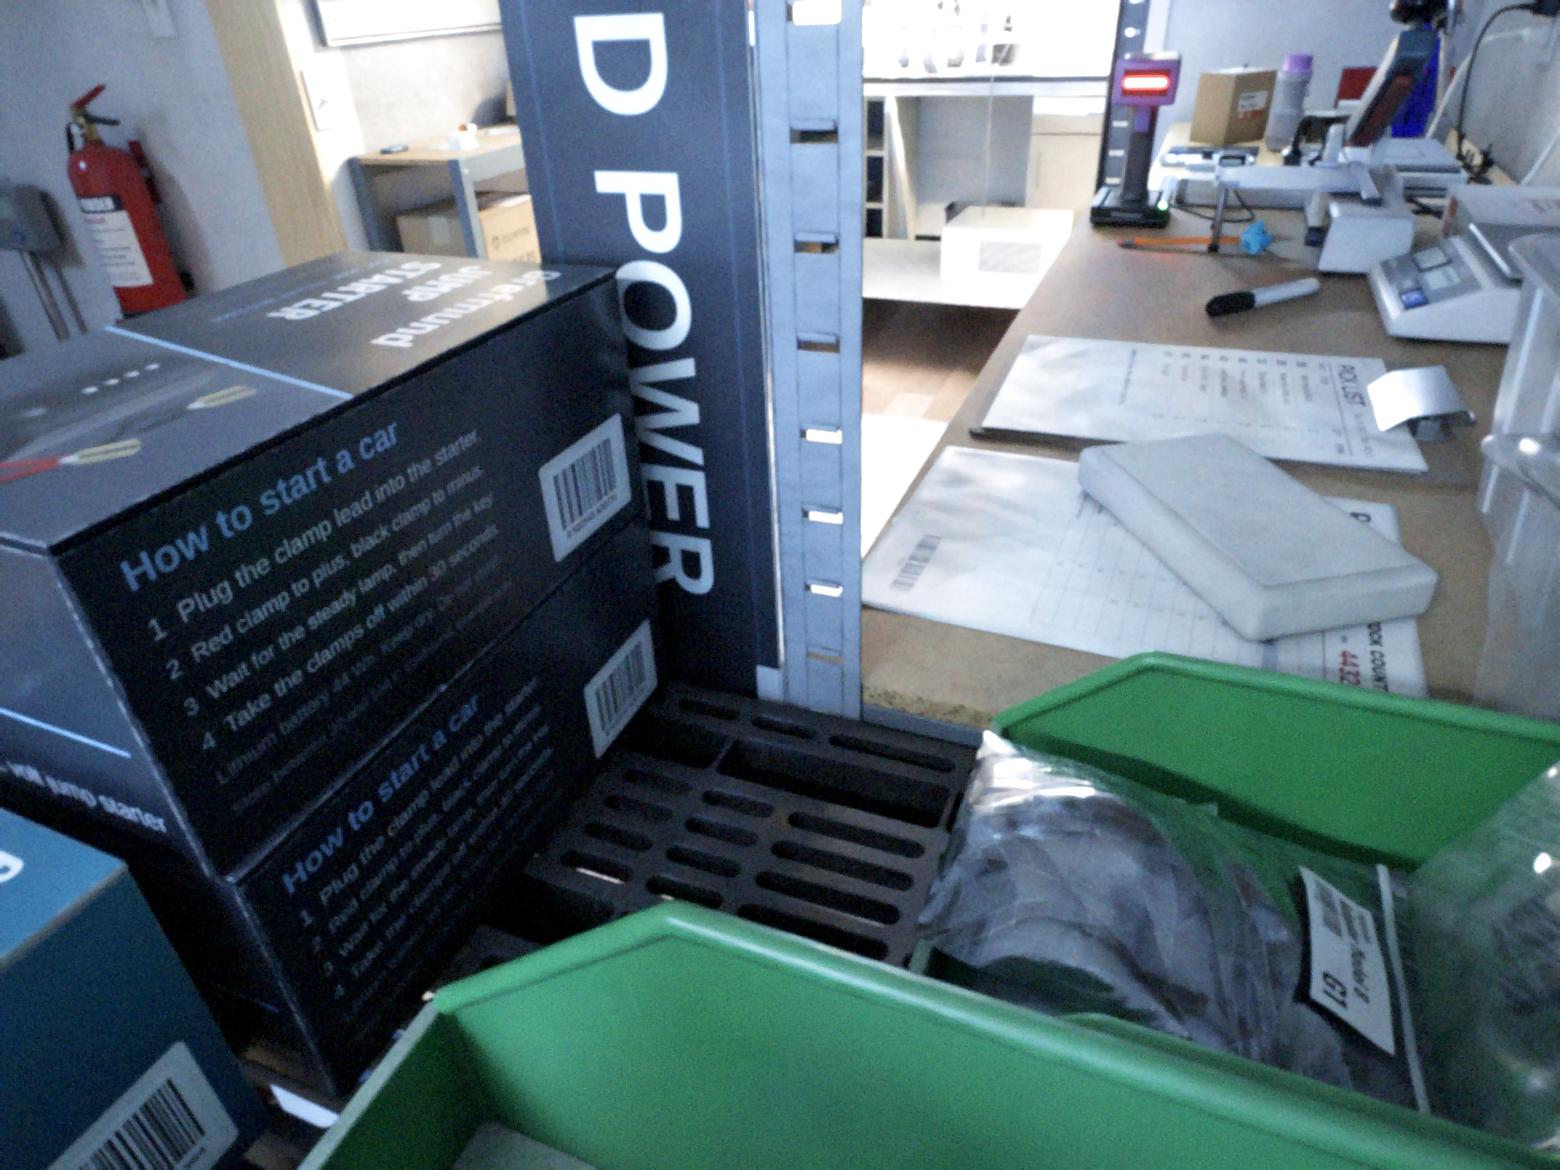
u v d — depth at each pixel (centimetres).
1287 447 65.5
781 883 39.6
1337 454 64.2
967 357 349.3
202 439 25.4
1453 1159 16.1
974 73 291.8
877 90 306.0
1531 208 98.8
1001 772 34.4
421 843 33.6
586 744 43.3
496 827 37.8
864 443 289.8
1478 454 64.5
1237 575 48.1
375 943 32.3
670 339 41.2
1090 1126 19.3
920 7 368.7
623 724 46.3
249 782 26.8
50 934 23.7
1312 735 35.6
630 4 34.8
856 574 43.2
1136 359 81.2
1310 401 72.0
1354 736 35.0
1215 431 68.3
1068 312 94.5
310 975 29.7
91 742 25.0
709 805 42.8
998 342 361.6
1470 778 34.1
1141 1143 19.0
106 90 221.3
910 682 46.6
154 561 23.1
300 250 220.7
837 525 42.3
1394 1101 26.2
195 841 25.6
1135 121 118.3
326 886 29.7
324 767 29.2
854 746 46.5
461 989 26.8
